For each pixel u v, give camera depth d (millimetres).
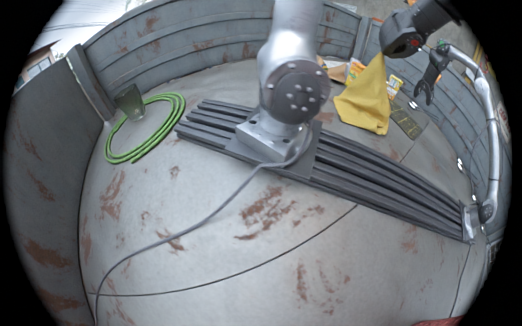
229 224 191
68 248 89
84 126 242
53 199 89
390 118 334
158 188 220
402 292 96
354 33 532
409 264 122
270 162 201
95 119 305
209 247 172
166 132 285
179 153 260
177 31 322
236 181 226
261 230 186
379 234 166
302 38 91
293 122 135
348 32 524
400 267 125
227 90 383
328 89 112
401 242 150
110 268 124
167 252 164
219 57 496
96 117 311
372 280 128
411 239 147
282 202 207
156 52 349
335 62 594
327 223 186
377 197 171
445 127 306
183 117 322
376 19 855
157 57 365
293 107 116
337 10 390
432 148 272
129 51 275
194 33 362
